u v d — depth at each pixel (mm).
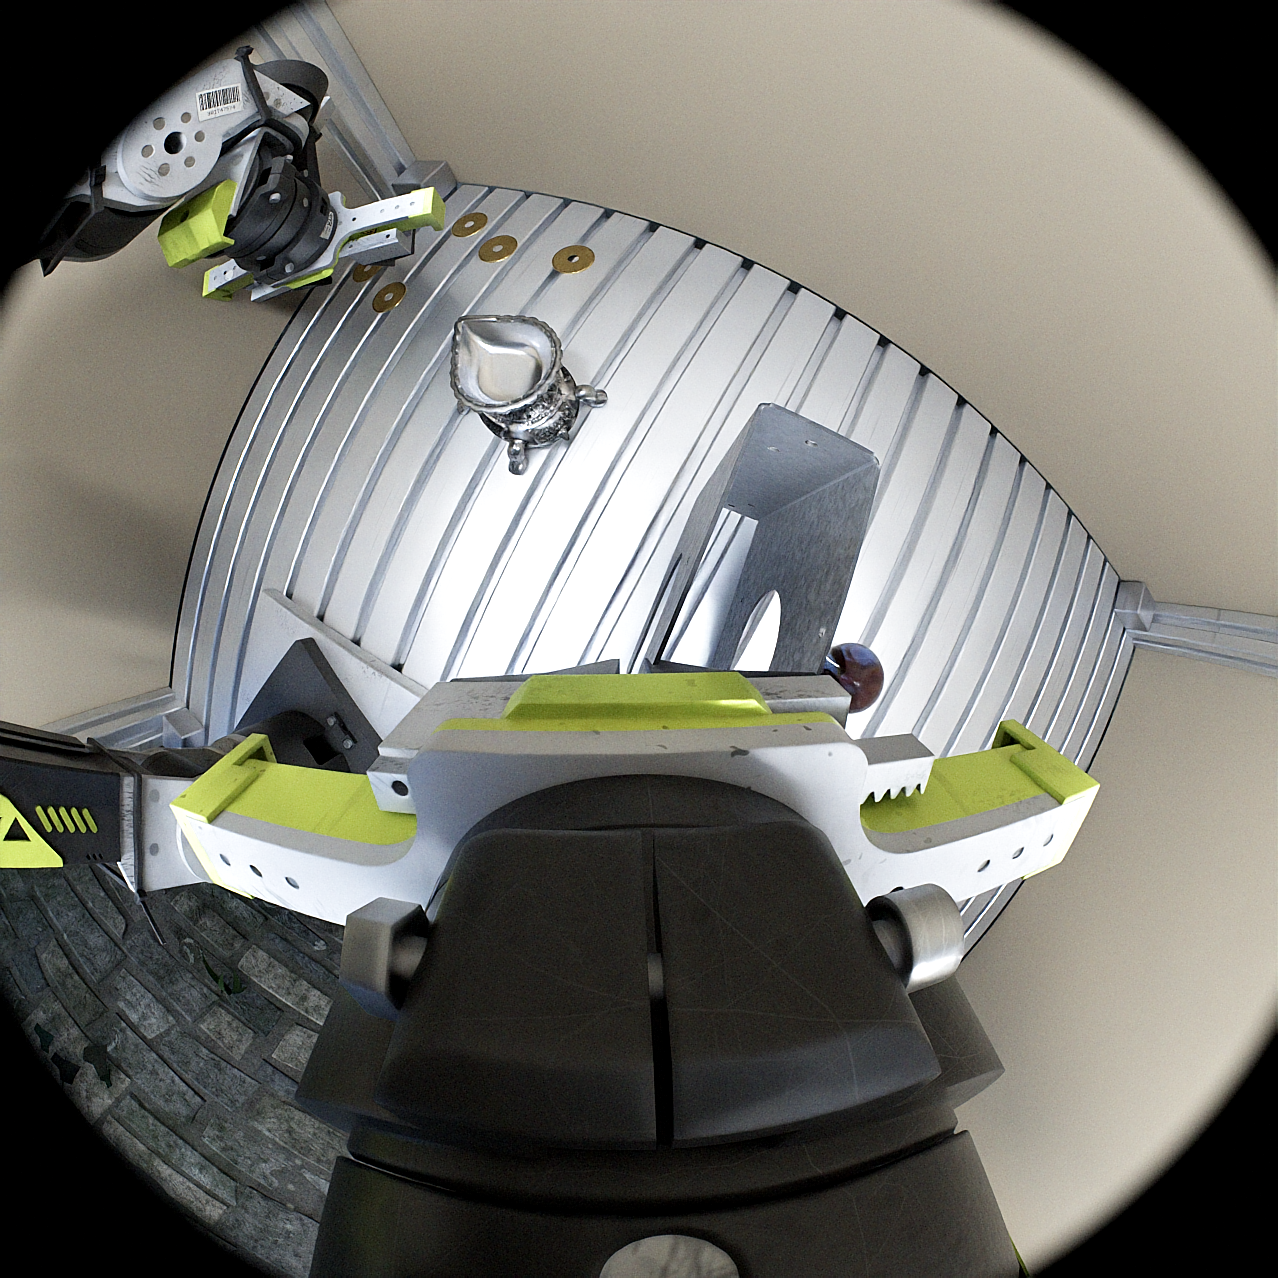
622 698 54
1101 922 204
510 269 252
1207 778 154
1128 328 92
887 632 283
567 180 207
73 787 56
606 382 269
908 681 288
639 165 177
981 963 311
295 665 247
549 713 53
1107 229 54
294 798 62
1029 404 211
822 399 261
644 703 53
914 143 85
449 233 237
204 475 241
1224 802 126
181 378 164
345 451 265
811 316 251
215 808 52
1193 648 201
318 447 257
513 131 155
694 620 280
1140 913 168
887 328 242
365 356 248
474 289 243
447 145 169
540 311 248
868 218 153
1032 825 56
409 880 52
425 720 72
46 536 91
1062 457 228
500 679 97
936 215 123
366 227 149
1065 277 100
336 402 252
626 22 55
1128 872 204
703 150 149
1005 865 59
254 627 257
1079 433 193
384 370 252
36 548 84
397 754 63
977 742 297
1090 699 297
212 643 275
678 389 259
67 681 138
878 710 302
